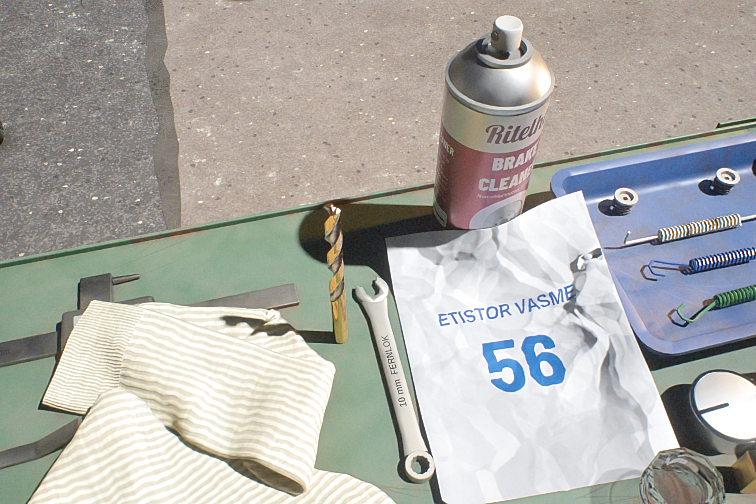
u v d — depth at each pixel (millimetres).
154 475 404
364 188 1594
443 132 440
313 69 1872
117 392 420
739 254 510
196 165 1637
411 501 407
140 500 391
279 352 464
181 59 1896
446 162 450
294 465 395
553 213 495
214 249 525
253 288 503
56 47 1925
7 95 1793
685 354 471
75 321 467
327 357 467
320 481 408
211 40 1952
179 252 523
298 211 548
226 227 539
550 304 486
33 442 424
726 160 569
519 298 494
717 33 1993
